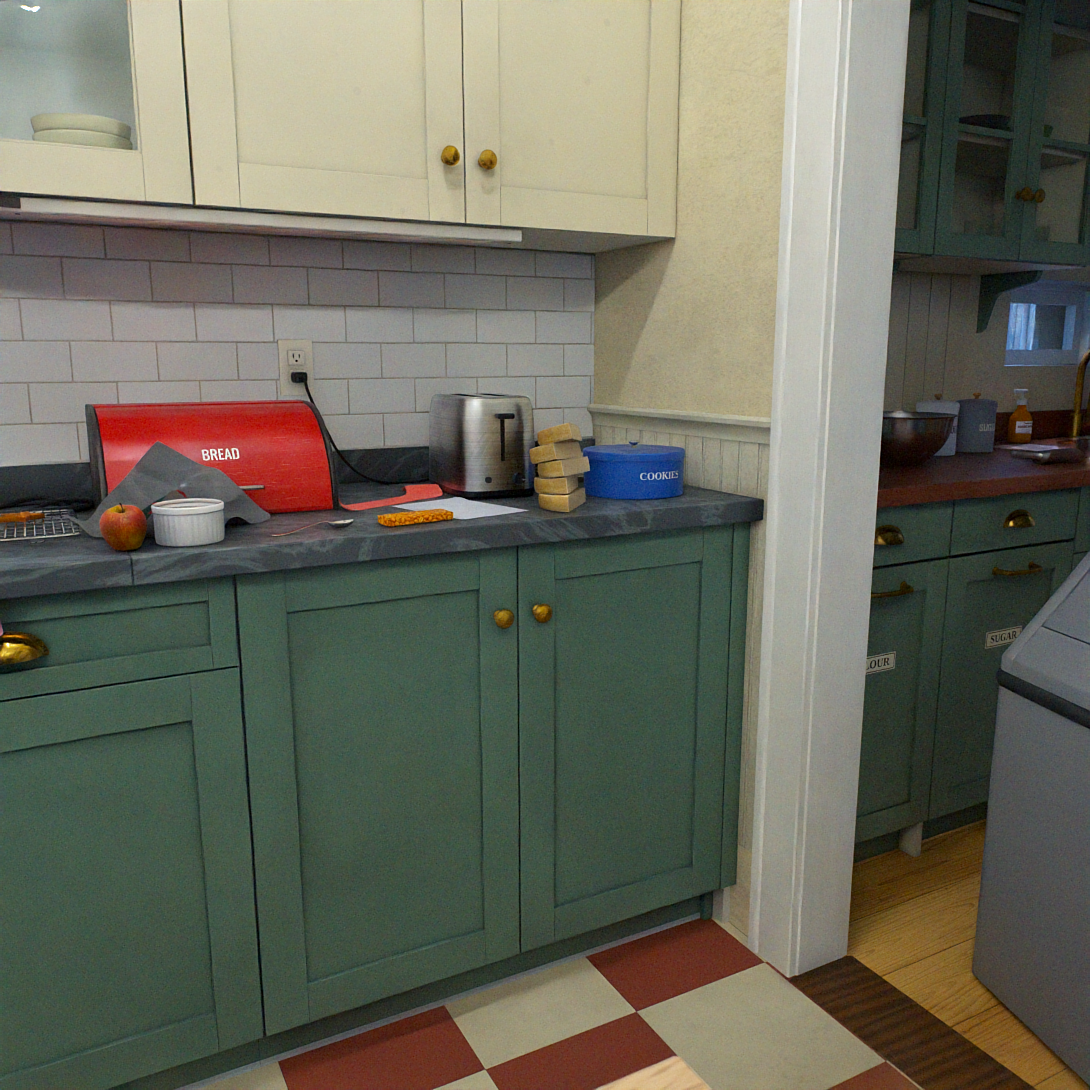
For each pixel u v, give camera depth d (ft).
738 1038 5.471
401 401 6.792
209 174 4.985
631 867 6.042
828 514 5.461
